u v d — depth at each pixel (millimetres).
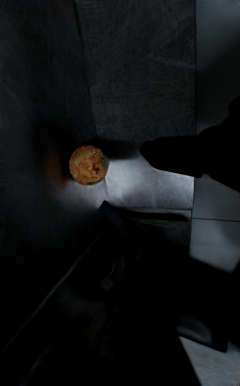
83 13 163
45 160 140
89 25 166
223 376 385
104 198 251
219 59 147
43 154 137
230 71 147
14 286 111
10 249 109
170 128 175
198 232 243
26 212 123
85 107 195
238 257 226
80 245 219
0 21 94
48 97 138
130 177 229
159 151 74
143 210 277
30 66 118
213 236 233
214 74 155
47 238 143
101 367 126
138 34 149
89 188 210
